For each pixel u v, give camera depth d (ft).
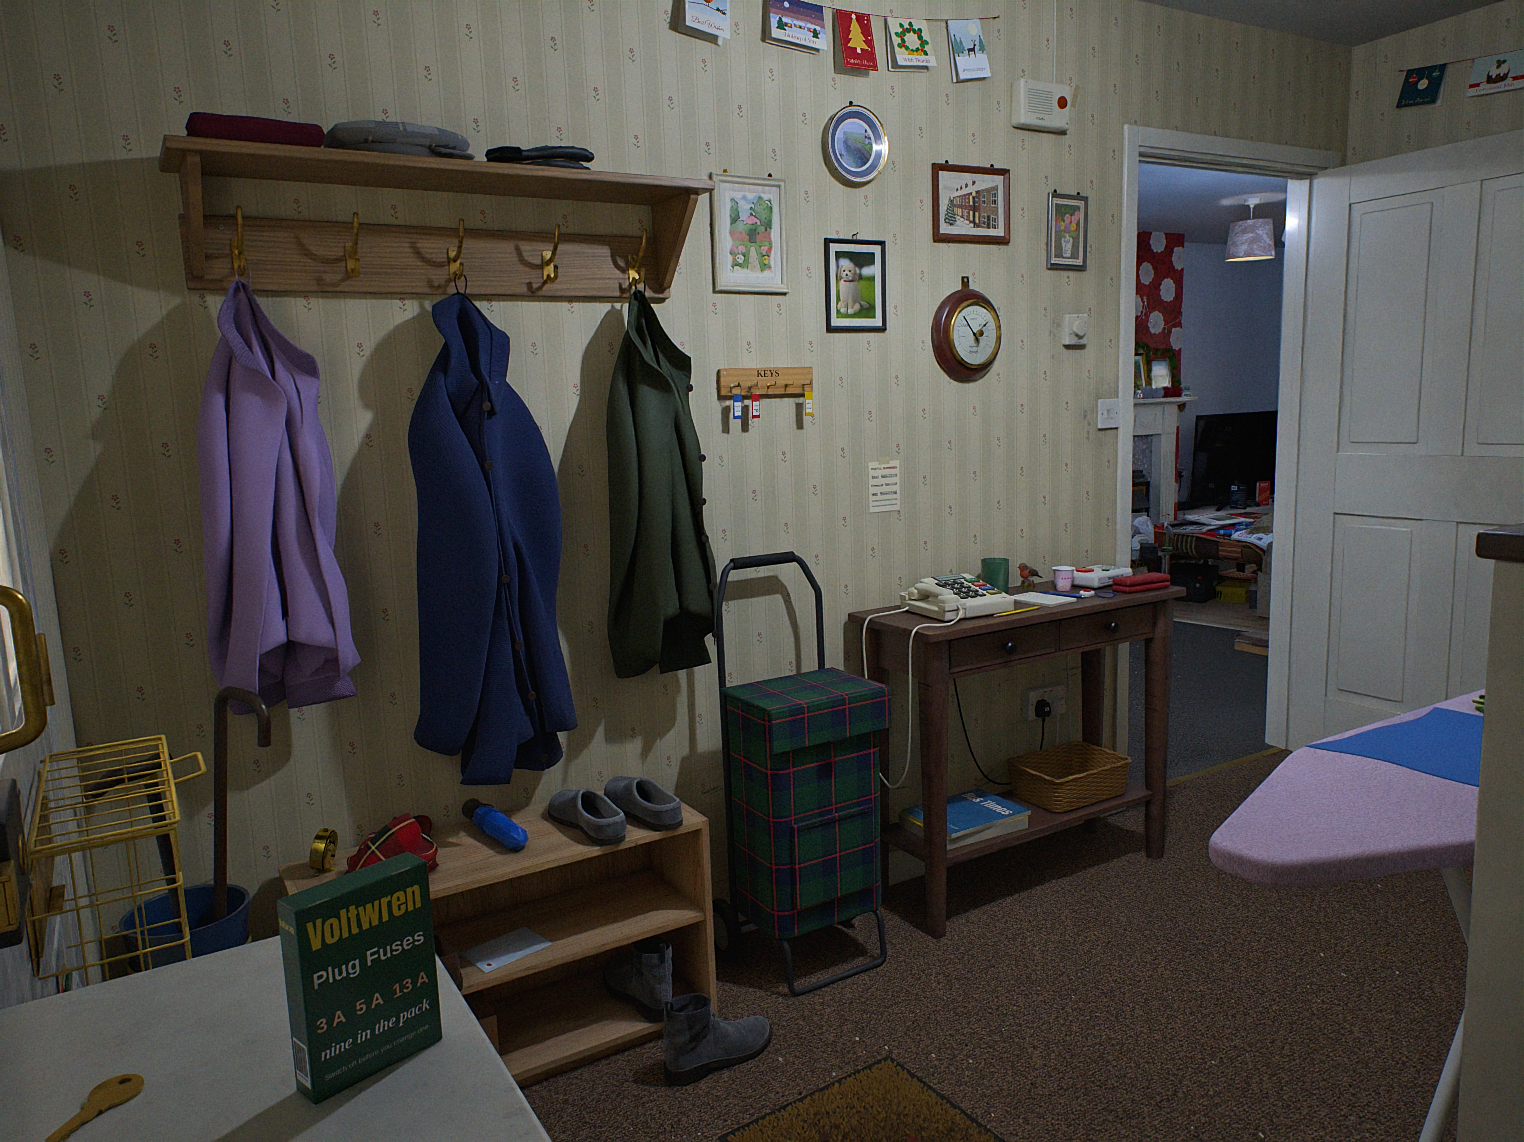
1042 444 10.098
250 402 6.283
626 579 7.871
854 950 8.598
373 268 6.846
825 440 8.841
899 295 9.054
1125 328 10.414
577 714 7.991
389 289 6.909
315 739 7.059
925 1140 6.354
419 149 6.369
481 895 7.650
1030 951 8.488
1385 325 11.260
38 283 6.027
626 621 7.879
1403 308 11.089
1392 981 7.907
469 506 6.781
